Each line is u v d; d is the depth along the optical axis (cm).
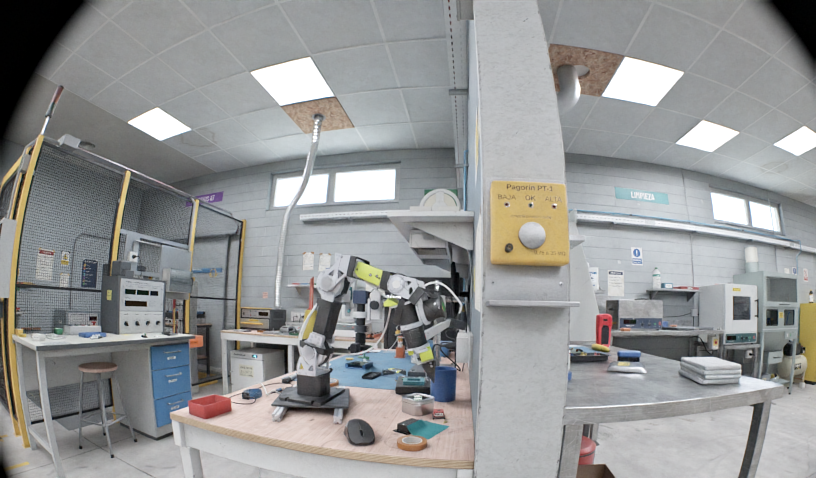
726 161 287.5
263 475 174.5
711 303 301.9
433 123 317.9
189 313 302.2
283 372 361.4
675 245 339.1
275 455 63.3
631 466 186.5
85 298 326.1
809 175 228.7
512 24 57.2
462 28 127.0
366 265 84.2
